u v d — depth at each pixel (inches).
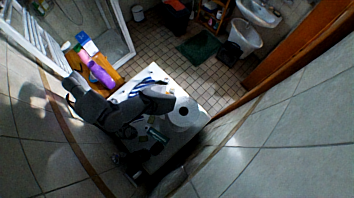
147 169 30.44
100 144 25.27
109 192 15.61
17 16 19.04
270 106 12.97
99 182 15.58
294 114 7.63
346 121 3.16
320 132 4.37
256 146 9.31
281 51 40.40
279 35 56.85
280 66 45.29
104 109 12.65
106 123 13.04
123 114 14.61
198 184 12.01
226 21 77.31
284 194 3.87
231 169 9.61
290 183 4.04
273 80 16.57
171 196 14.51
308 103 6.81
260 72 56.05
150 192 24.82
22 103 11.19
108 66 40.48
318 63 8.44
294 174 4.22
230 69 76.40
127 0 72.71
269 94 16.17
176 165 30.64
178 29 76.63
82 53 32.54
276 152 6.58
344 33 5.65
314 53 9.40
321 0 18.41
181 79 73.97
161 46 80.46
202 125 33.53
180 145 32.08
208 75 74.96
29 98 13.04
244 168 8.23
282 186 4.30
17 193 5.05
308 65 10.32
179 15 65.85
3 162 5.41
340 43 6.12
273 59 45.73
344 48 5.36
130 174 25.28
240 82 74.05
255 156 8.30
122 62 75.28
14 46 14.17
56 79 25.70
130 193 20.00
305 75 9.72
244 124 16.06
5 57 10.95
